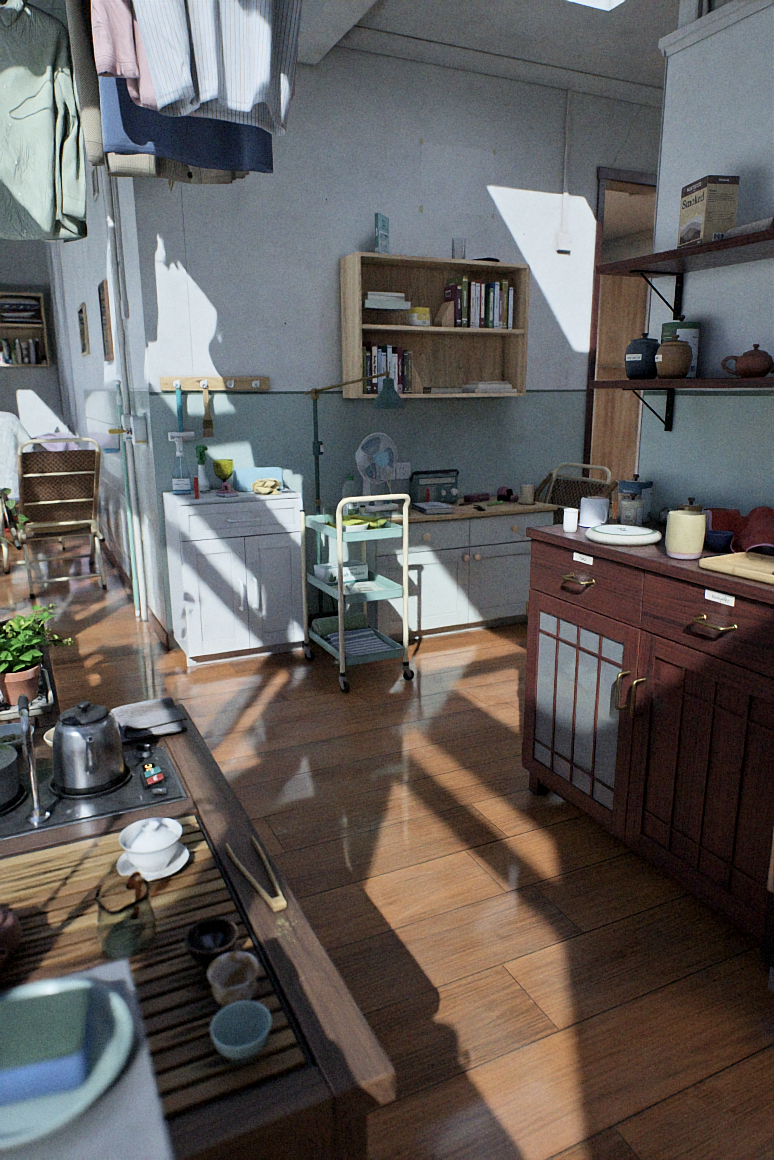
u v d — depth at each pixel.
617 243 8.417
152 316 3.397
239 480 3.540
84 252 5.095
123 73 1.808
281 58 1.753
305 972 0.998
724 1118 1.326
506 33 3.527
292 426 3.773
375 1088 0.846
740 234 1.773
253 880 1.167
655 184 4.357
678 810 1.821
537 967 1.674
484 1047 1.472
